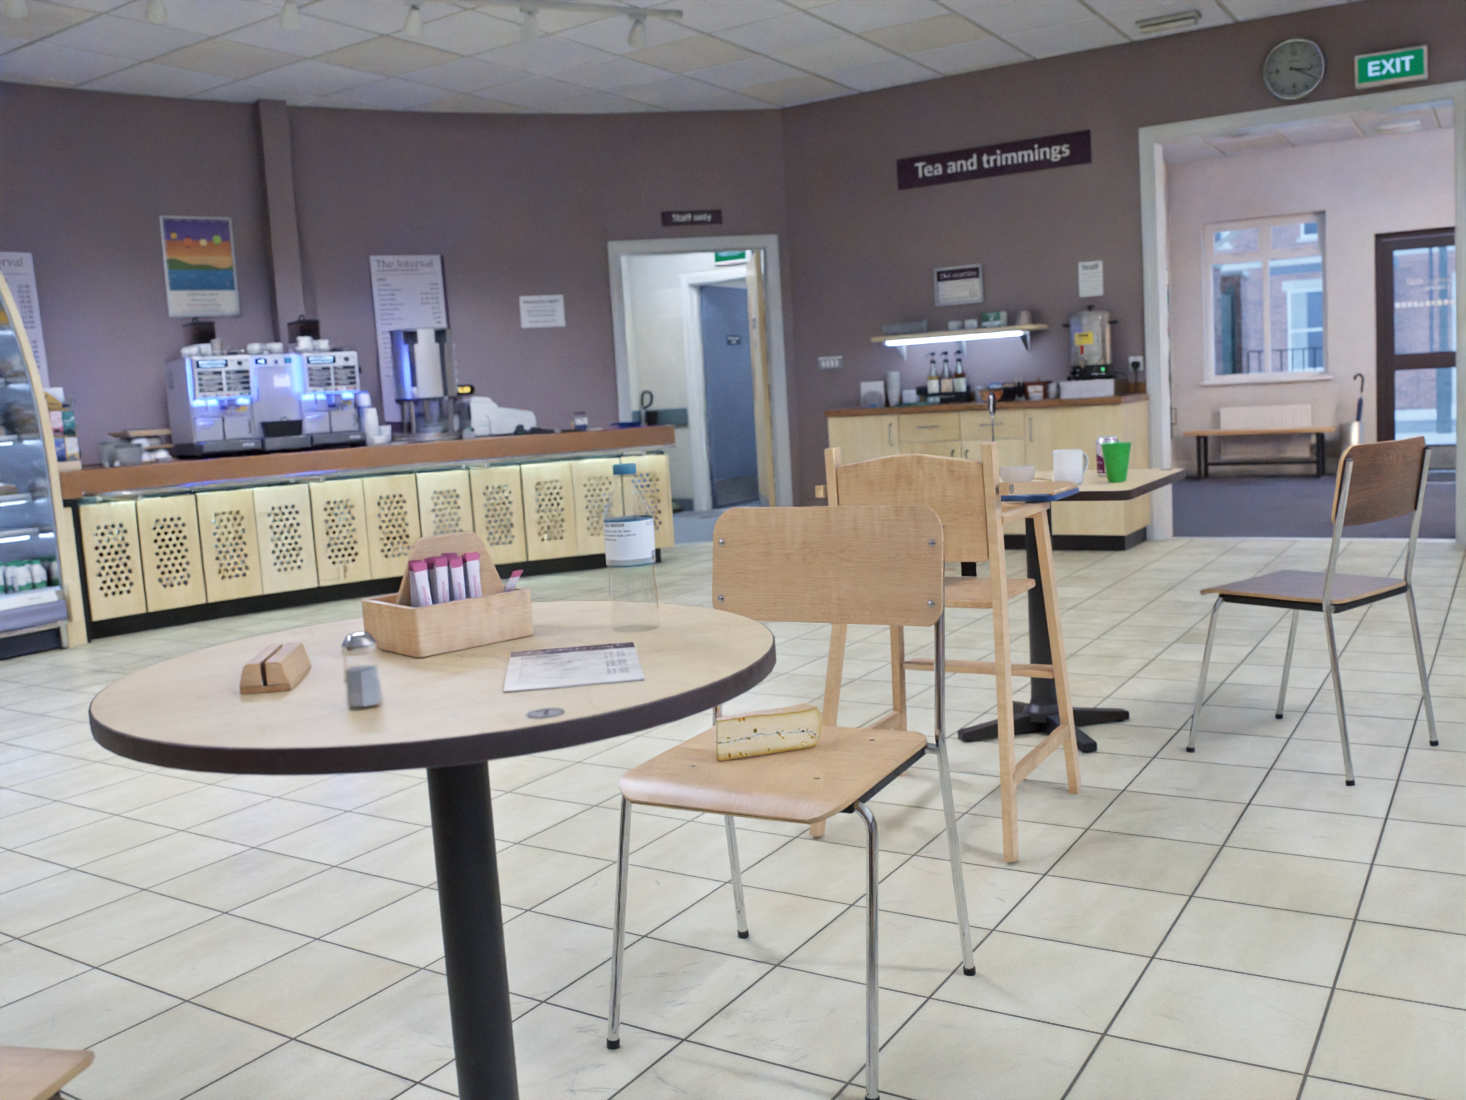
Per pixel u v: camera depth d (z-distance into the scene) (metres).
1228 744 3.468
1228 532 7.910
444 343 7.650
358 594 7.335
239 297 7.673
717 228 8.776
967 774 3.356
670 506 7.976
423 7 6.056
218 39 6.322
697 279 11.293
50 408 6.363
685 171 8.700
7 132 6.765
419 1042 2.085
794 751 2.081
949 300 8.280
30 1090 1.118
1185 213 11.957
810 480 9.018
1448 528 7.478
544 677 1.373
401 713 1.258
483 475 7.565
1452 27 6.573
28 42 6.103
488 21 6.349
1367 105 6.833
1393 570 6.121
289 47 6.547
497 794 3.427
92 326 7.137
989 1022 2.042
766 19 6.638
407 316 8.201
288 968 2.396
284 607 7.086
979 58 7.671
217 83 7.128
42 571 6.136
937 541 2.107
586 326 8.683
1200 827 2.852
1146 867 2.643
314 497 7.065
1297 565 6.457
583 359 8.699
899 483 2.822
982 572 6.878
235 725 1.247
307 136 7.839
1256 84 7.129
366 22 6.224
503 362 8.521
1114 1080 1.844
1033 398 7.503
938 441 7.832
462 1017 1.557
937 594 2.104
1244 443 11.863
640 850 2.935
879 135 8.397
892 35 7.063
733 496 11.962
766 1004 2.152
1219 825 2.857
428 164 8.215
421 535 7.439
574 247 8.609
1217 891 2.494
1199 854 2.693
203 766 1.174
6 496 6.061
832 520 2.217
